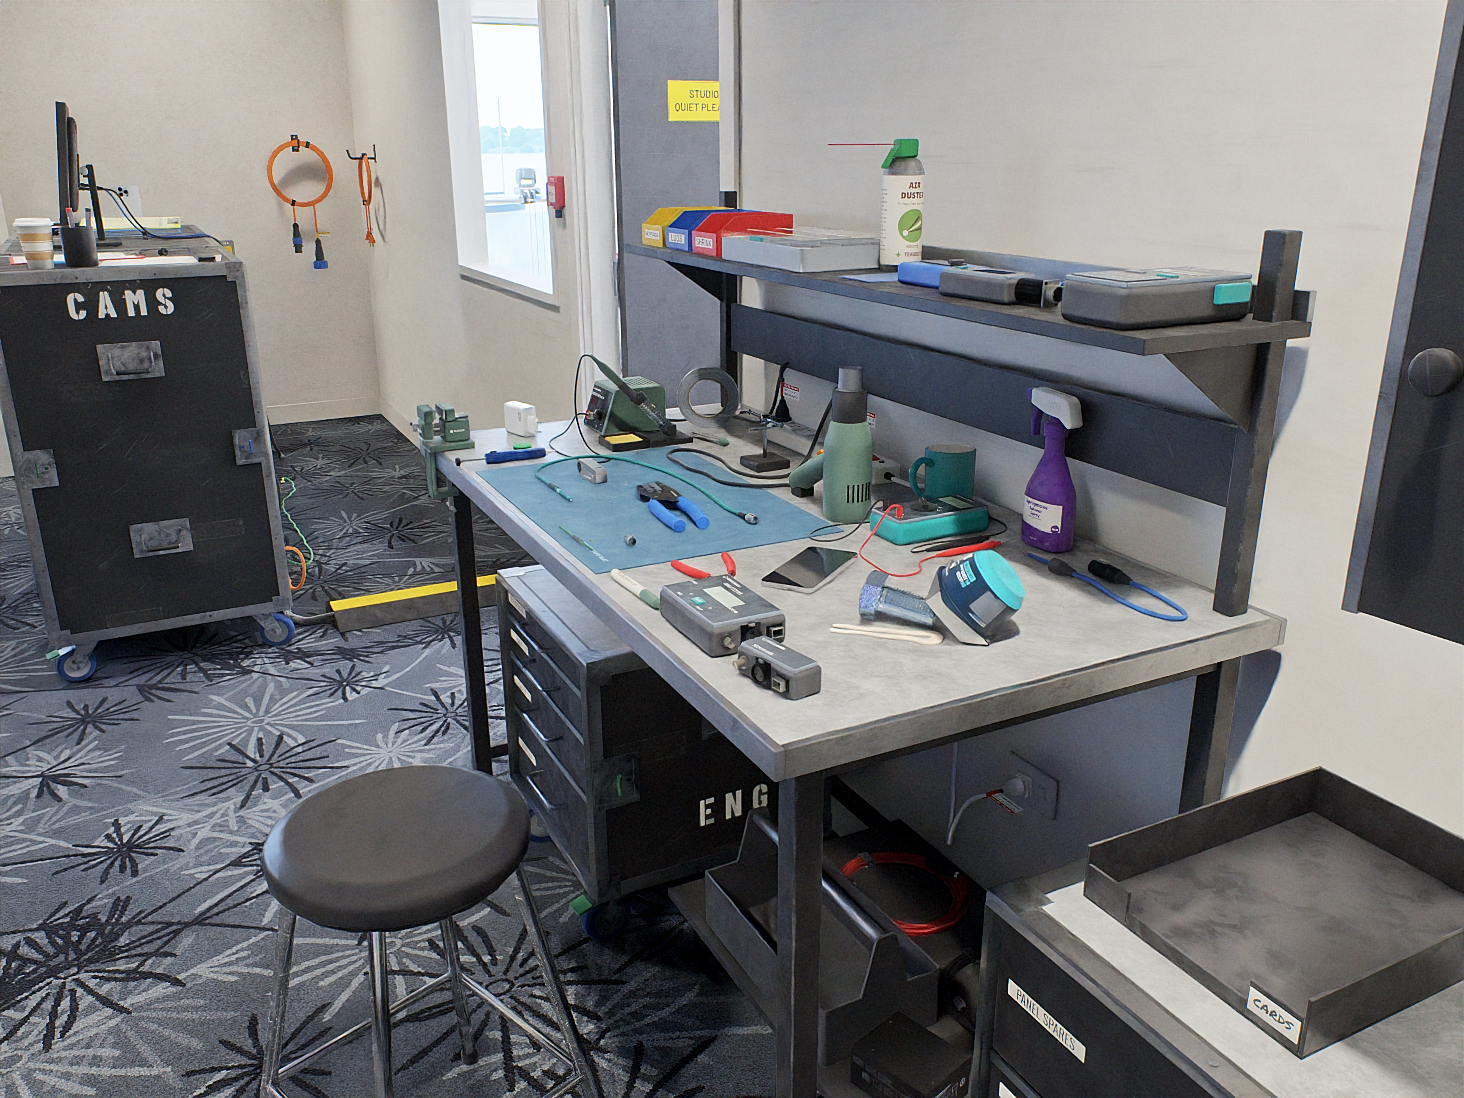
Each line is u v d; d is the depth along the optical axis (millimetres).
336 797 1566
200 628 3724
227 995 2116
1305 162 1358
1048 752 1929
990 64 1801
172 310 3148
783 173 2392
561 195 3503
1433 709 1321
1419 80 1228
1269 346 1347
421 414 2243
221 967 2189
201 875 2465
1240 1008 1027
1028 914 1162
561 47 3332
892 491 1990
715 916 1933
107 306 3076
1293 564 1456
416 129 5005
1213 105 1457
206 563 3374
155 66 5714
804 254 1864
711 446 2291
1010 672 1311
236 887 2424
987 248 1872
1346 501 1378
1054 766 1921
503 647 2472
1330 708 1440
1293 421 1425
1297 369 1409
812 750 1164
